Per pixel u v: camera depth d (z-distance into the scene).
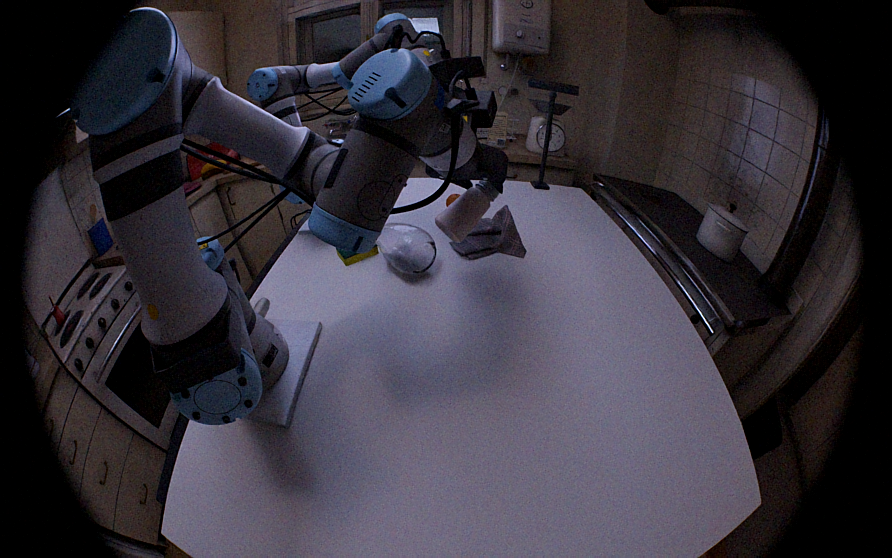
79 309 0.360
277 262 0.578
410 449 0.297
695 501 0.186
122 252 0.089
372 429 0.314
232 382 0.168
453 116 0.194
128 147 0.060
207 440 0.260
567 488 0.250
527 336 0.430
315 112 1.346
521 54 1.097
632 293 0.509
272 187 1.156
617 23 0.730
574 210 0.802
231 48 0.930
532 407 0.338
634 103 0.968
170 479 0.193
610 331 0.433
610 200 0.951
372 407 0.337
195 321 0.139
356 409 0.333
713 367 0.349
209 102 0.135
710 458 0.227
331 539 0.202
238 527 0.182
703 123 0.736
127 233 0.084
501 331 0.438
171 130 0.086
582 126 1.412
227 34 0.839
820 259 0.246
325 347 0.407
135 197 0.079
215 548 0.145
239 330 0.189
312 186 0.217
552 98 0.713
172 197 0.108
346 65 0.341
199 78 0.115
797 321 0.364
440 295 0.500
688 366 0.361
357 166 0.180
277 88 0.376
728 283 0.484
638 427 0.296
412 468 0.278
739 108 0.476
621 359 0.387
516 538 0.211
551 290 0.513
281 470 0.256
